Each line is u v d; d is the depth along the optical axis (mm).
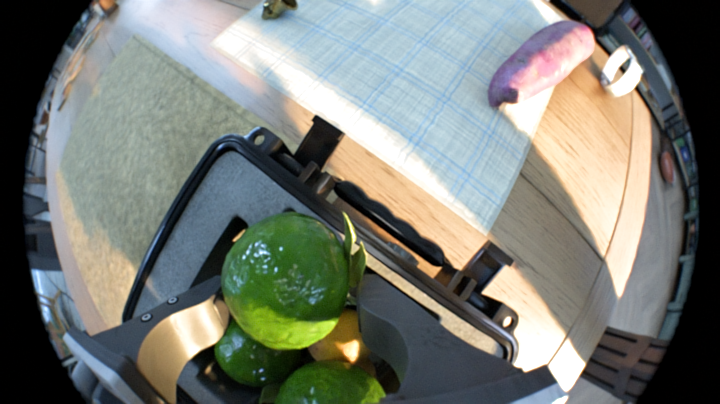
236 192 116
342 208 186
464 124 192
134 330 54
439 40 208
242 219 125
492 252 122
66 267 184
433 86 198
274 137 117
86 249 182
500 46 207
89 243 183
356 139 193
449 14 214
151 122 202
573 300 167
